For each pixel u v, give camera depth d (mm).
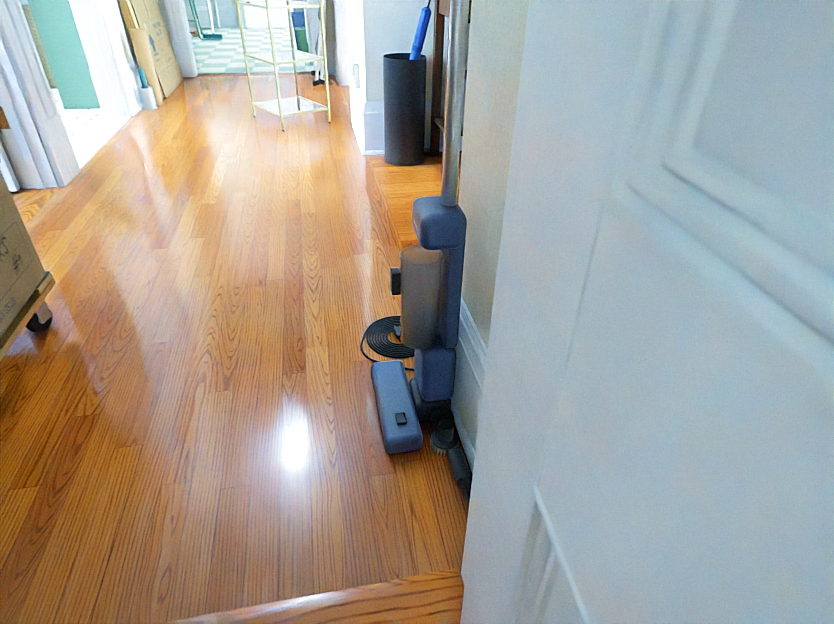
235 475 1039
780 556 147
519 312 359
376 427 1152
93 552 900
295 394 1233
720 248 166
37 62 2136
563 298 284
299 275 1685
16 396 1208
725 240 164
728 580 169
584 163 249
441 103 2652
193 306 1527
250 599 841
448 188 901
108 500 986
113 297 1558
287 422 1159
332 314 1508
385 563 896
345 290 1616
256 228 1963
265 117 3270
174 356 1339
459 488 1025
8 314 1193
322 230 1960
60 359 1319
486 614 522
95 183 2305
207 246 1837
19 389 1227
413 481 1036
